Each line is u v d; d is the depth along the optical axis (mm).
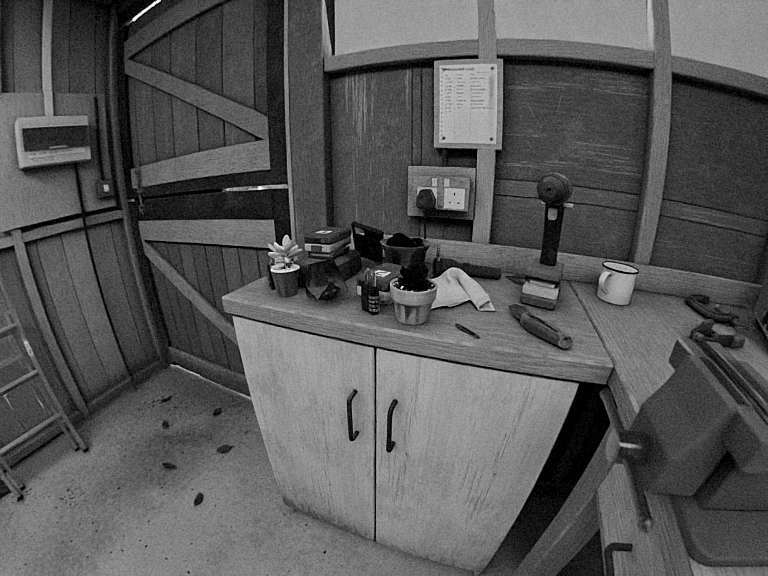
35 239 1010
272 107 926
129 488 982
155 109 1164
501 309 577
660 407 192
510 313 560
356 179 929
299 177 948
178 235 1332
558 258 728
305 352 620
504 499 563
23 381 890
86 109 1084
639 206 633
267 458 1238
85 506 846
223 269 1309
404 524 728
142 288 1617
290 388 681
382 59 732
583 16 549
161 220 1356
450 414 537
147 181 1308
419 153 828
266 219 1103
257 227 1123
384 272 621
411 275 500
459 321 535
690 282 592
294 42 787
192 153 1159
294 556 833
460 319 542
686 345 200
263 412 766
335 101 861
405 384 551
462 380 503
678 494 156
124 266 1530
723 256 567
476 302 583
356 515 797
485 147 720
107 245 1411
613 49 506
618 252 702
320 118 852
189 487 1047
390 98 800
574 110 629
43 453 1020
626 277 553
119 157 1335
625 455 189
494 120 686
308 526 946
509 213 792
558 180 428
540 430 476
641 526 134
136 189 1367
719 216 544
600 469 383
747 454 103
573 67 588
